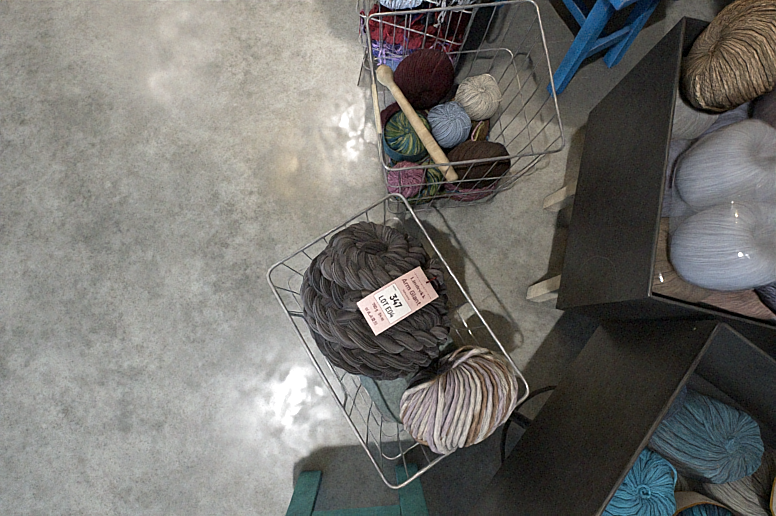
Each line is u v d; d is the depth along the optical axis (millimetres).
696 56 474
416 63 750
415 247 567
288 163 973
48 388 868
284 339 897
